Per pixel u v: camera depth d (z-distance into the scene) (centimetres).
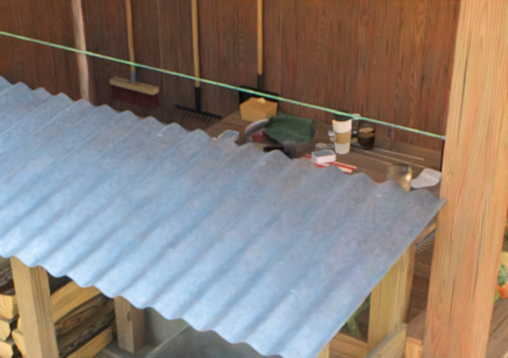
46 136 265.0
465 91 211.8
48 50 617.9
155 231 228.1
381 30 526.9
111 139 261.5
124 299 291.9
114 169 250.8
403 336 247.0
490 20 201.5
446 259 234.6
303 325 200.3
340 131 420.3
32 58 609.1
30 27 599.8
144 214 234.0
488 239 228.0
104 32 634.4
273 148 417.0
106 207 237.0
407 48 523.5
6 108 279.5
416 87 531.4
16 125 268.9
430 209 225.7
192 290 214.2
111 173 247.5
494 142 213.7
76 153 255.7
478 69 207.8
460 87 212.0
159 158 252.7
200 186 239.2
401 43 524.0
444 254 234.3
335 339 261.6
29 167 253.8
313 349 197.5
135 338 299.4
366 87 548.2
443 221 230.1
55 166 252.3
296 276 213.5
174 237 228.6
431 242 515.5
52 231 233.1
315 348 197.7
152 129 262.3
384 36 527.5
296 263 216.6
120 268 220.3
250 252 219.0
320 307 203.5
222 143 252.0
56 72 629.5
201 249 224.1
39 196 246.1
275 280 212.6
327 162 420.1
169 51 612.5
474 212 224.5
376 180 393.0
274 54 571.2
